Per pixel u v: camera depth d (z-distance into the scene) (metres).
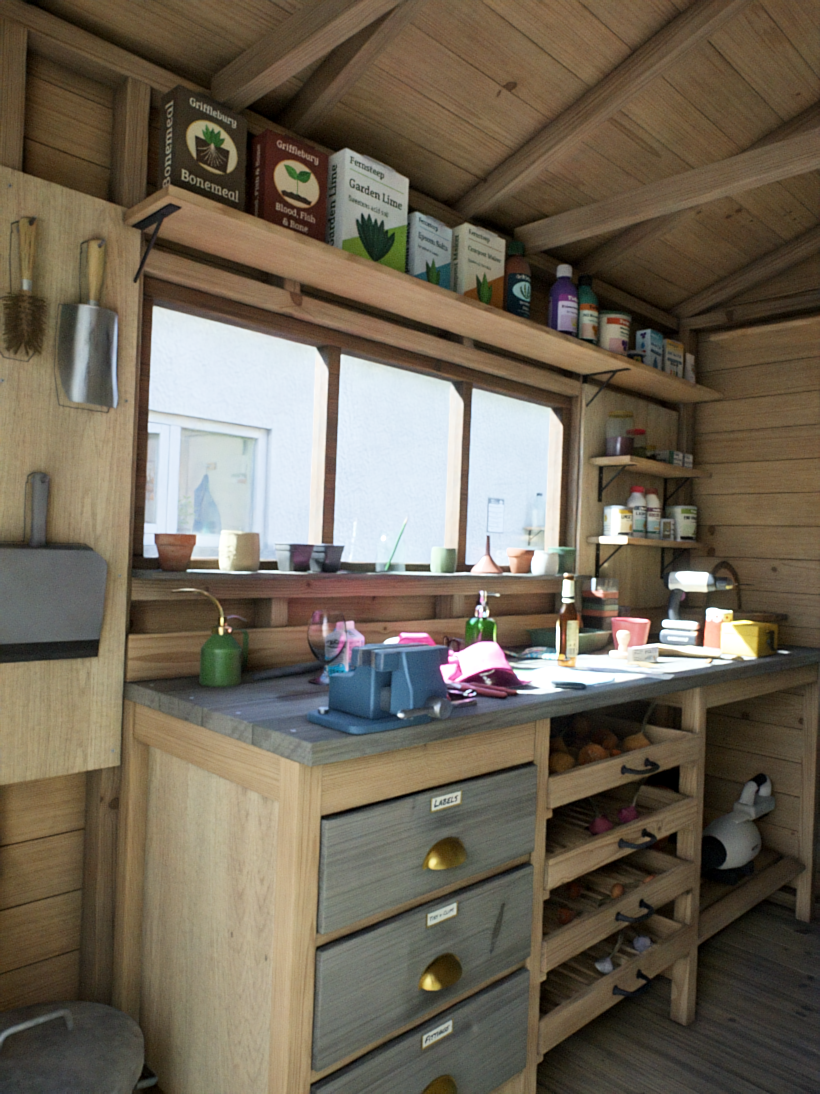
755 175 1.821
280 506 3.971
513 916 1.460
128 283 1.502
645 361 2.675
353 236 1.735
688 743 1.936
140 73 1.520
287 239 1.541
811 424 2.764
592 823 1.824
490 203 2.145
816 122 2.110
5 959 1.456
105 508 1.482
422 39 1.686
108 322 1.421
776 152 1.788
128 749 1.501
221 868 1.322
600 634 2.296
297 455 4.036
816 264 2.756
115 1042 1.238
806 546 2.753
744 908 2.265
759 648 2.295
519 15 1.675
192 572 1.542
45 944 1.506
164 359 3.517
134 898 1.505
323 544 1.801
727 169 1.869
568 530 2.602
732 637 2.338
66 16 1.485
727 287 2.934
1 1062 1.164
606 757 1.744
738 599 2.758
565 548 2.463
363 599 2.045
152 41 1.568
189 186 1.468
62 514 1.427
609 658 2.144
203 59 1.629
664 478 2.962
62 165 1.491
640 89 1.850
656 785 2.718
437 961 1.315
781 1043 1.930
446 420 4.804
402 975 1.262
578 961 1.878
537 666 1.937
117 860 1.521
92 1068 1.174
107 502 1.484
